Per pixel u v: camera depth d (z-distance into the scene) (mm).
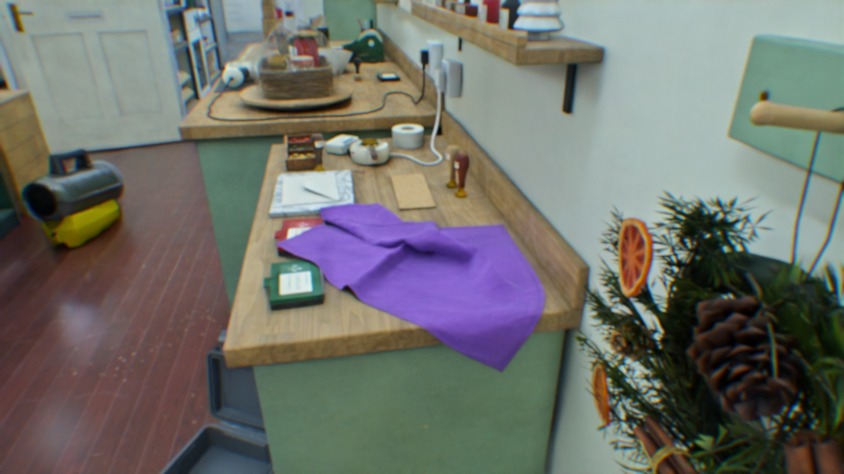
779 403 301
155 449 1588
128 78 4063
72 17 3755
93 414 1712
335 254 893
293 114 1559
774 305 325
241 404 1578
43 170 3267
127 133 4212
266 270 856
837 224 364
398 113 1567
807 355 309
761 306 337
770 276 357
